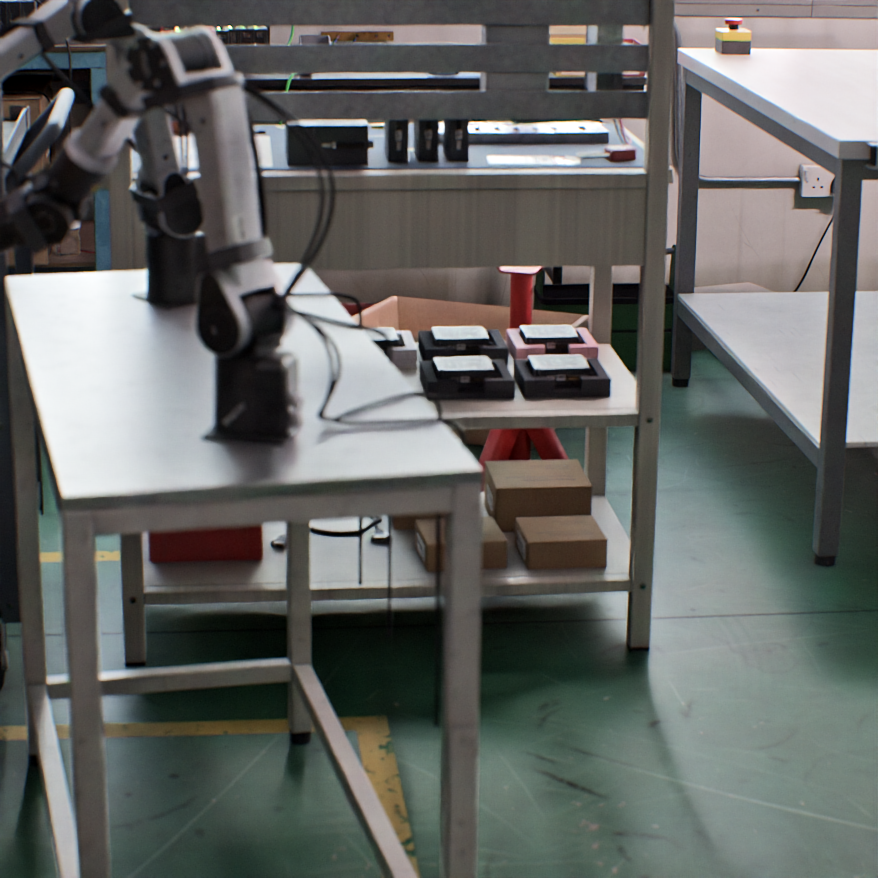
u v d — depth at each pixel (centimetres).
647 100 348.0
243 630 380.3
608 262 353.2
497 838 307.4
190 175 342.9
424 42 586.0
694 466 471.9
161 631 379.4
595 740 338.9
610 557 379.7
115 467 225.5
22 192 251.0
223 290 229.7
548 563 373.5
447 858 238.9
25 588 318.5
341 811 314.9
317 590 364.0
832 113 419.5
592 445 409.2
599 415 360.4
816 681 361.3
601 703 352.4
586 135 374.5
